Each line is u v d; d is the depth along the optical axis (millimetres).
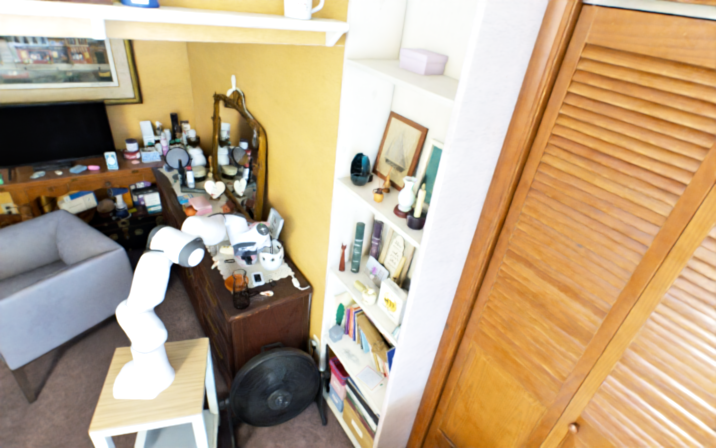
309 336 2394
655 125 945
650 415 1107
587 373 1234
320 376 2193
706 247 914
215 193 2768
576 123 1098
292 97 1853
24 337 1999
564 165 1152
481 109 1103
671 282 986
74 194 3107
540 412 1433
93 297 2242
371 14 1395
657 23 893
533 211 1272
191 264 1423
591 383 1230
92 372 2378
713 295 931
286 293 2066
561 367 1318
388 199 1576
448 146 1111
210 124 3166
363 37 1422
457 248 1423
